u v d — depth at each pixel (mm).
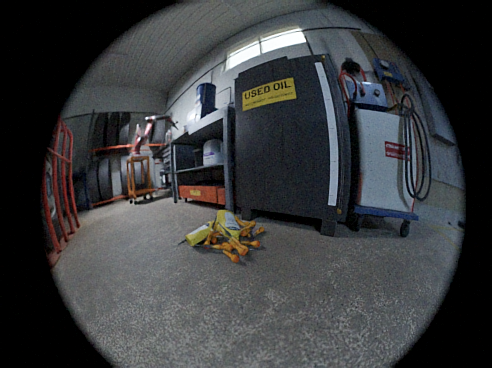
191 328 177
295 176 625
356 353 69
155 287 271
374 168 462
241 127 726
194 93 1928
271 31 767
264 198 754
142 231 643
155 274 327
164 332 142
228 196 884
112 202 1852
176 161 1556
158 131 2233
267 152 677
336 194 527
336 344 114
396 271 222
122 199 2175
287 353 127
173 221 849
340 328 149
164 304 223
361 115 418
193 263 425
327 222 579
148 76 1506
